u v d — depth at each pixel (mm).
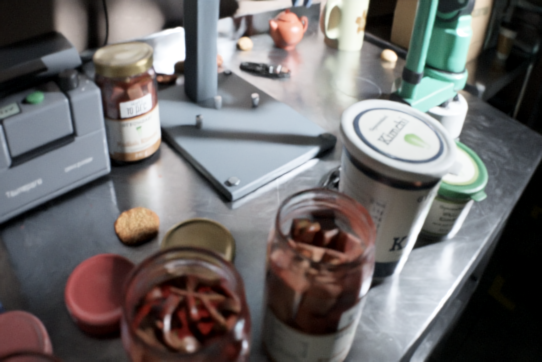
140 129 512
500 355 1357
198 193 507
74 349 326
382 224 369
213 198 503
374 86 810
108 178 511
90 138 466
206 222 452
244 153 561
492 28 1217
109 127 501
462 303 867
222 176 517
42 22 633
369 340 370
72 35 687
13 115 390
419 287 424
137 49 505
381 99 767
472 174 457
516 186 593
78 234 431
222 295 278
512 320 1485
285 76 793
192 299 261
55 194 460
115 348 335
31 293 361
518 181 605
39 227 430
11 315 324
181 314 261
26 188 426
